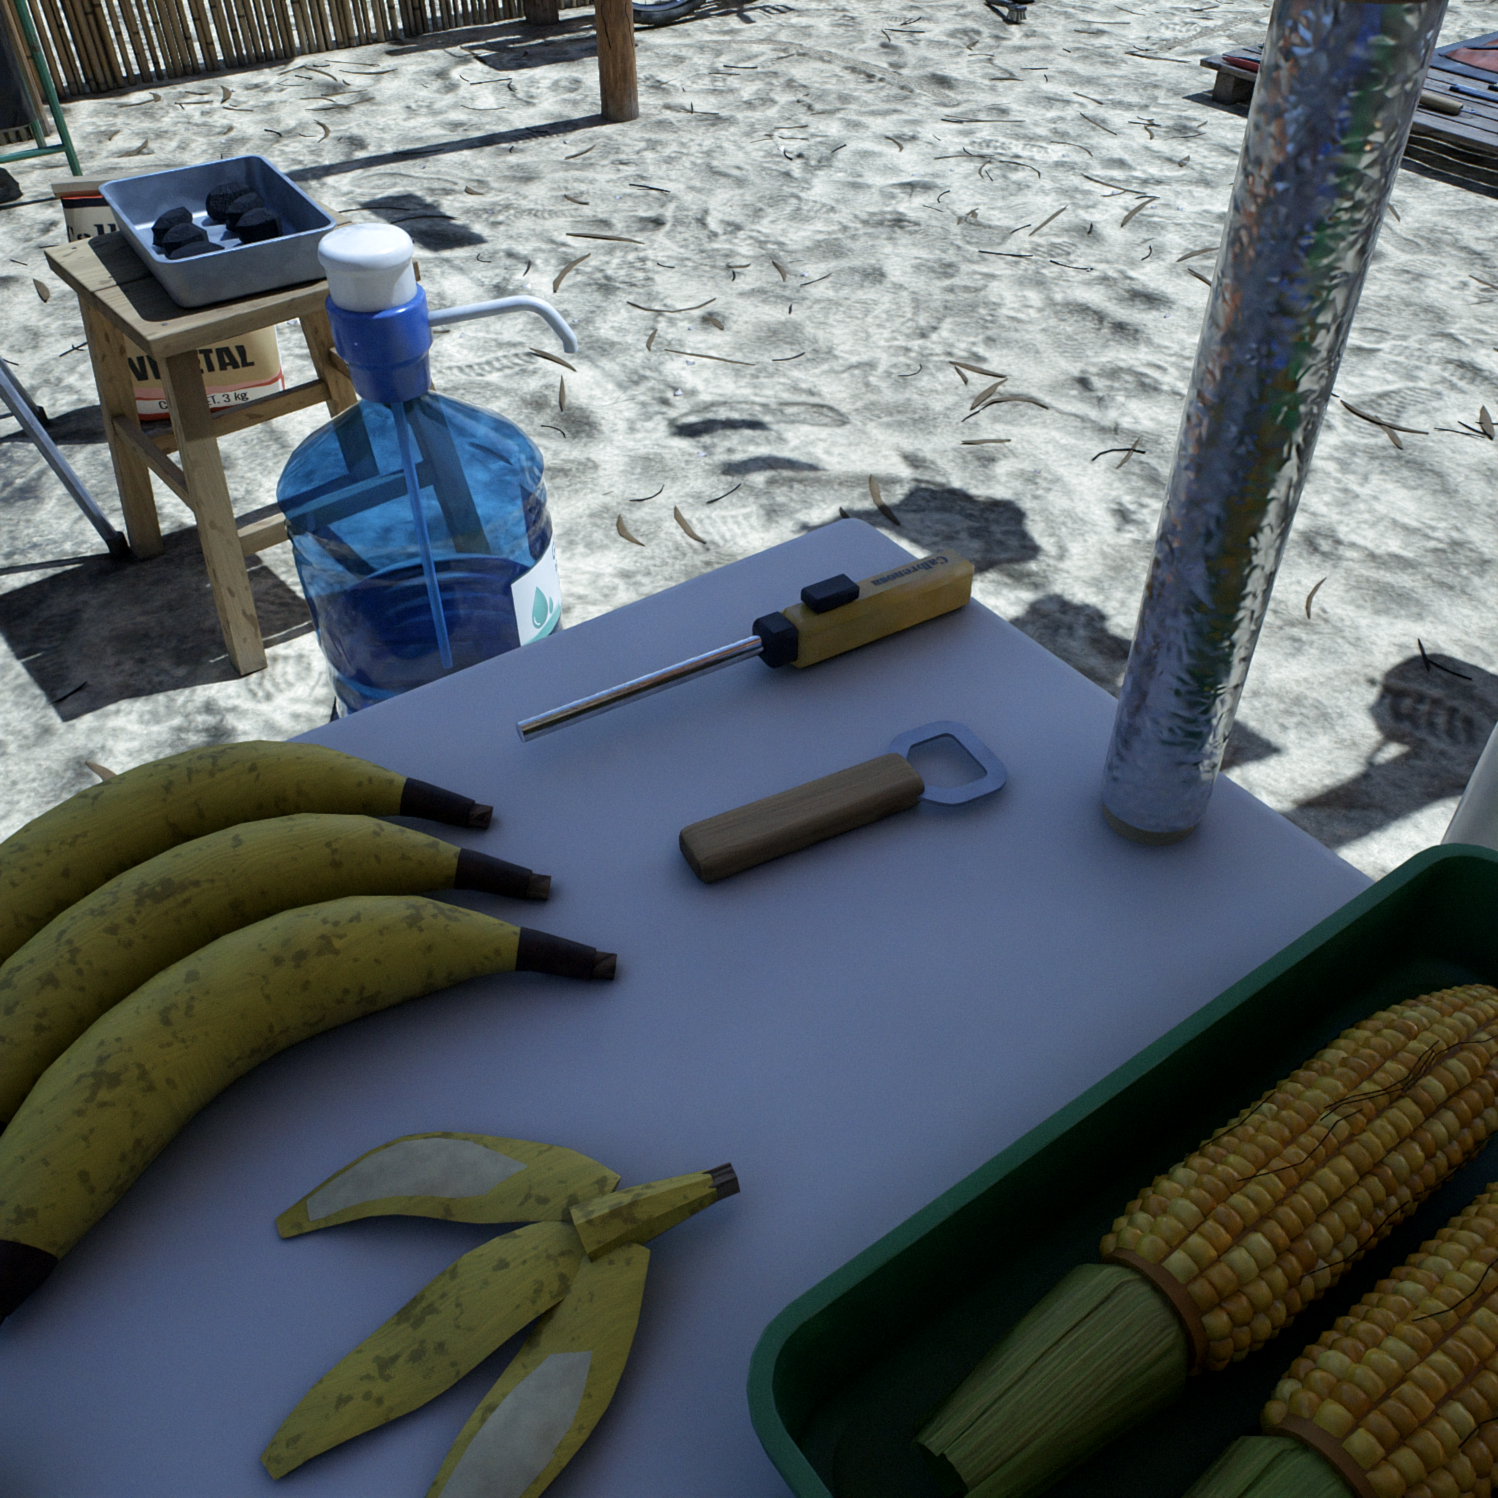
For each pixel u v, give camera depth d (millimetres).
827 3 4313
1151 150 3242
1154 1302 335
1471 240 2815
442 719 575
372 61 3866
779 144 3287
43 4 3491
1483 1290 334
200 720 1696
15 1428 359
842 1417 357
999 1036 451
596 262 2763
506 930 461
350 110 3531
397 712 579
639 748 560
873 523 2026
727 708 579
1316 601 1860
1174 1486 344
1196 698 463
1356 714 1685
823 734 566
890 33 4039
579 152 3275
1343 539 1974
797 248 2819
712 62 3836
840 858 512
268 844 463
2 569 1946
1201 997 462
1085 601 1865
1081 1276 345
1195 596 438
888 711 577
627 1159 417
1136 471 2127
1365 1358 322
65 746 1660
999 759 553
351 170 3188
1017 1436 316
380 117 3484
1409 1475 304
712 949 480
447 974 451
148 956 440
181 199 1724
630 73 3379
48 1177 380
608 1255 377
